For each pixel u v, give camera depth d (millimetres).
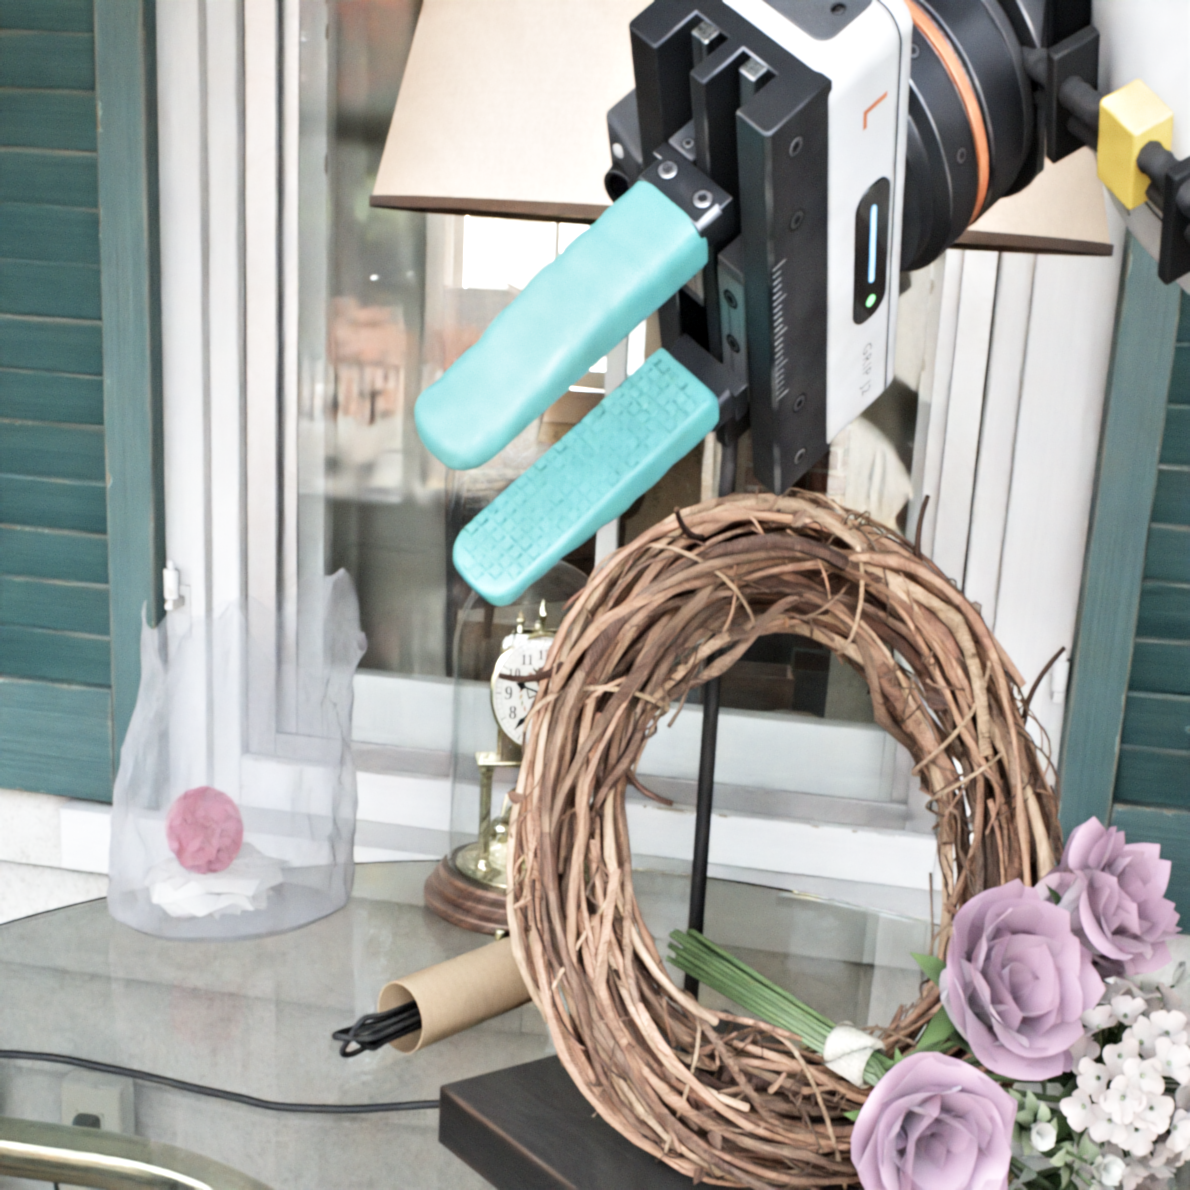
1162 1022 780
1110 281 1506
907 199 428
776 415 447
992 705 982
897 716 1018
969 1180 765
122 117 1580
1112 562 1526
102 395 1662
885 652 984
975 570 1609
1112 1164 758
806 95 377
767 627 972
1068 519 1565
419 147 791
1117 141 395
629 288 394
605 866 887
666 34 389
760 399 447
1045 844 983
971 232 729
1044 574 1581
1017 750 982
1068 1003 785
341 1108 1097
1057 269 1511
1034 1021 785
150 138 1590
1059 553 1574
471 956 1228
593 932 877
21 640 1745
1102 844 785
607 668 876
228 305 1672
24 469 1710
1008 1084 989
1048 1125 770
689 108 409
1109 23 415
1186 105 394
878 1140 751
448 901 1414
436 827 1775
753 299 420
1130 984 798
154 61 1583
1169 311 1464
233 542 1734
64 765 1767
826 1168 968
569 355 393
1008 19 421
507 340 396
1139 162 391
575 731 880
